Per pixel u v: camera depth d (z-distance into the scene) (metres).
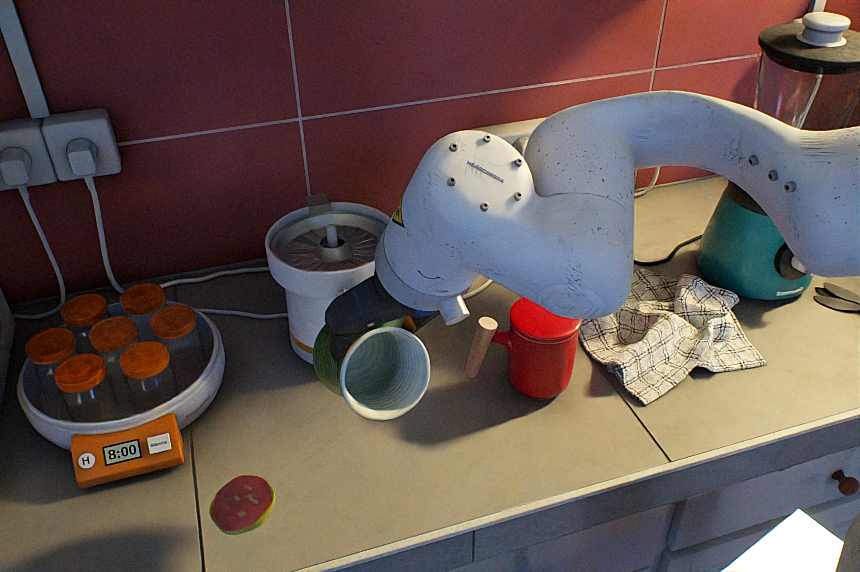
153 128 1.060
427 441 0.921
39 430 0.893
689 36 1.254
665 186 1.422
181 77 1.033
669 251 1.249
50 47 0.961
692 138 0.484
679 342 1.035
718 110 0.453
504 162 0.458
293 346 1.036
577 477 0.875
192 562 0.791
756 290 1.116
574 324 0.913
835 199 0.399
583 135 0.486
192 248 1.186
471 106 1.200
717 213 1.139
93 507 0.848
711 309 1.057
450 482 0.871
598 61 1.227
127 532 0.821
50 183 1.058
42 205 1.072
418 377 0.736
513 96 1.214
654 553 1.121
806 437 0.943
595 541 1.047
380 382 0.795
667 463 0.892
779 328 1.088
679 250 1.251
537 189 0.483
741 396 0.978
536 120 1.244
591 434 0.928
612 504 0.888
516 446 0.914
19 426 0.947
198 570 0.783
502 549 0.868
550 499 0.850
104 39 0.975
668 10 1.214
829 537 0.926
